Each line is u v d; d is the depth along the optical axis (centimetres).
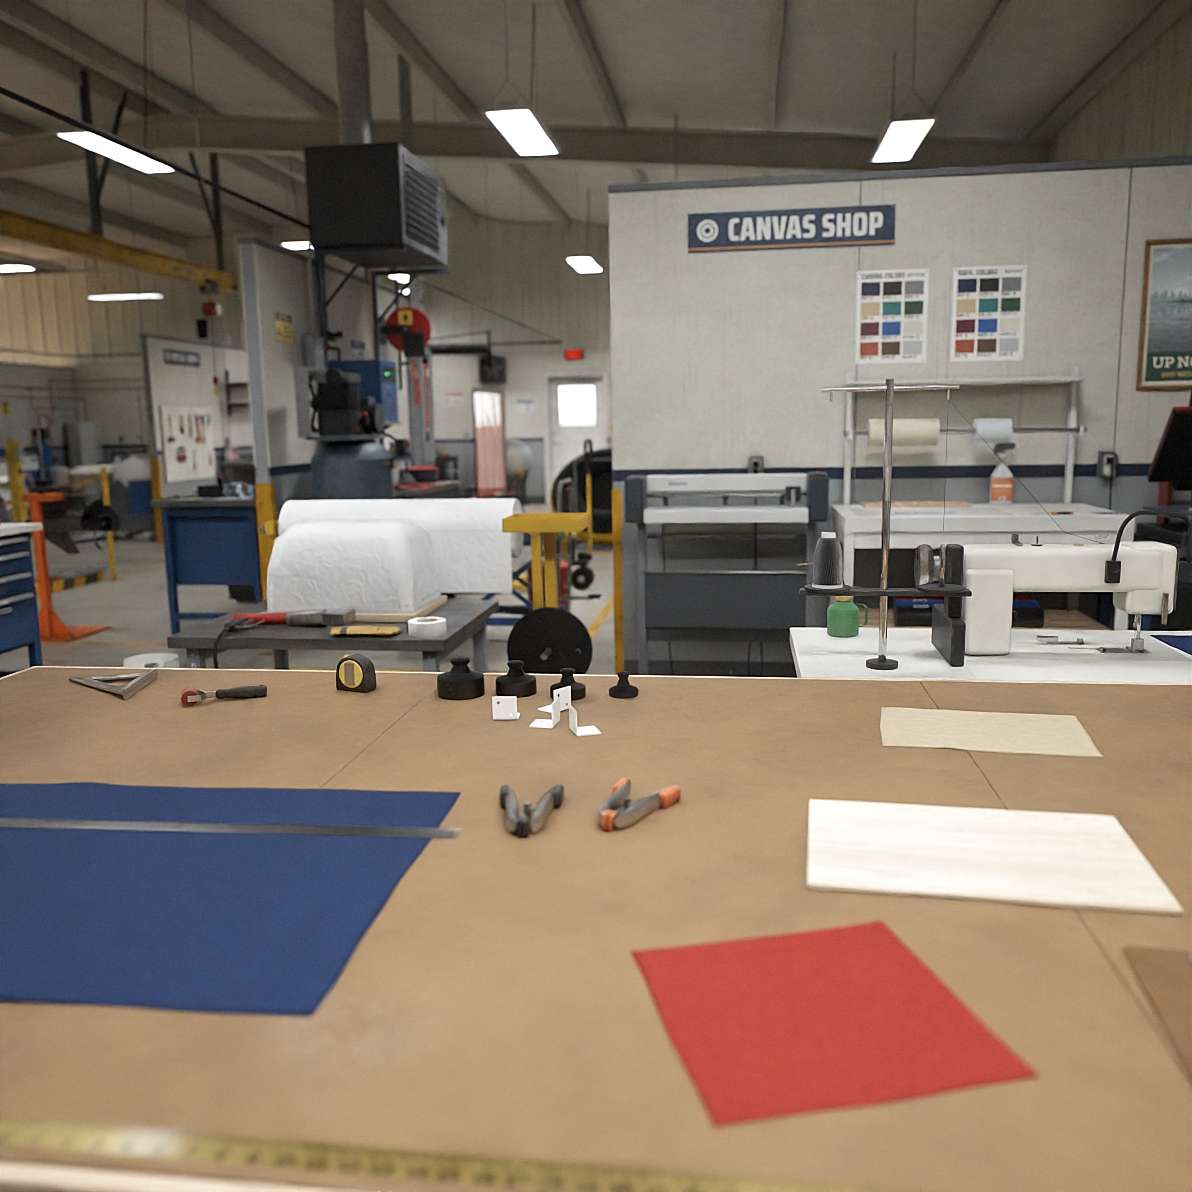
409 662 599.1
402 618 384.9
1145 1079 86.4
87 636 692.4
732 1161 77.7
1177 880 122.9
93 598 849.5
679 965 105.6
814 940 110.1
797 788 155.8
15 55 916.0
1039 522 427.9
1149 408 480.0
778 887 123.0
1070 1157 77.5
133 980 104.6
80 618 759.6
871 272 486.6
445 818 146.5
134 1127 82.7
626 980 103.2
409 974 105.0
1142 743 174.1
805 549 511.8
